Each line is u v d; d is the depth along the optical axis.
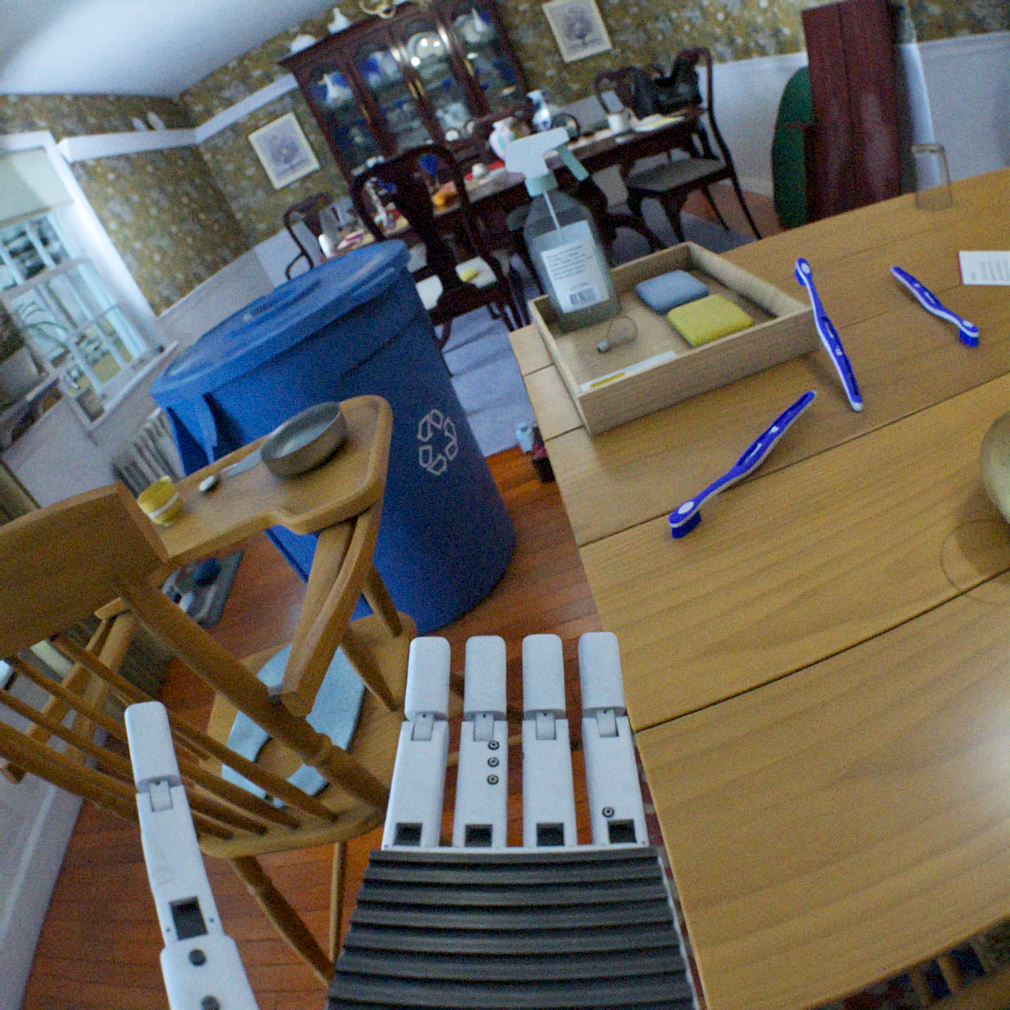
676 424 0.536
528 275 3.750
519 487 1.932
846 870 0.215
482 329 3.243
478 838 0.157
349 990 0.096
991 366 0.412
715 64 3.132
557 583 1.530
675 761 0.298
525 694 0.198
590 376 0.662
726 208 3.462
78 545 0.294
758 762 0.277
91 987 0.999
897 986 0.572
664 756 0.303
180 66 3.214
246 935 1.036
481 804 0.164
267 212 4.442
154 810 0.148
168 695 1.804
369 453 0.713
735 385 0.546
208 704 1.691
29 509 1.540
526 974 0.100
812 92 2.184
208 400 1.130
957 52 1.521
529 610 1.495
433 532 1.420
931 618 0.288
